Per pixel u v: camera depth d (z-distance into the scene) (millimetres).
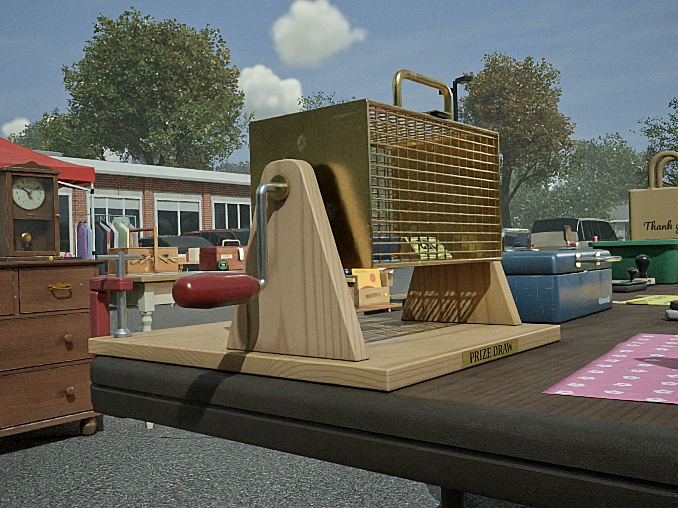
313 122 552
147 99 35687
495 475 390
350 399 460
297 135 563
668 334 721
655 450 337
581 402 418
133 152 39781
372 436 447
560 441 367
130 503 2366
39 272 3087
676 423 363
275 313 542
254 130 595
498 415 396
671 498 332
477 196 652
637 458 341
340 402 463
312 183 527
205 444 3084
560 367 541
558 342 684
